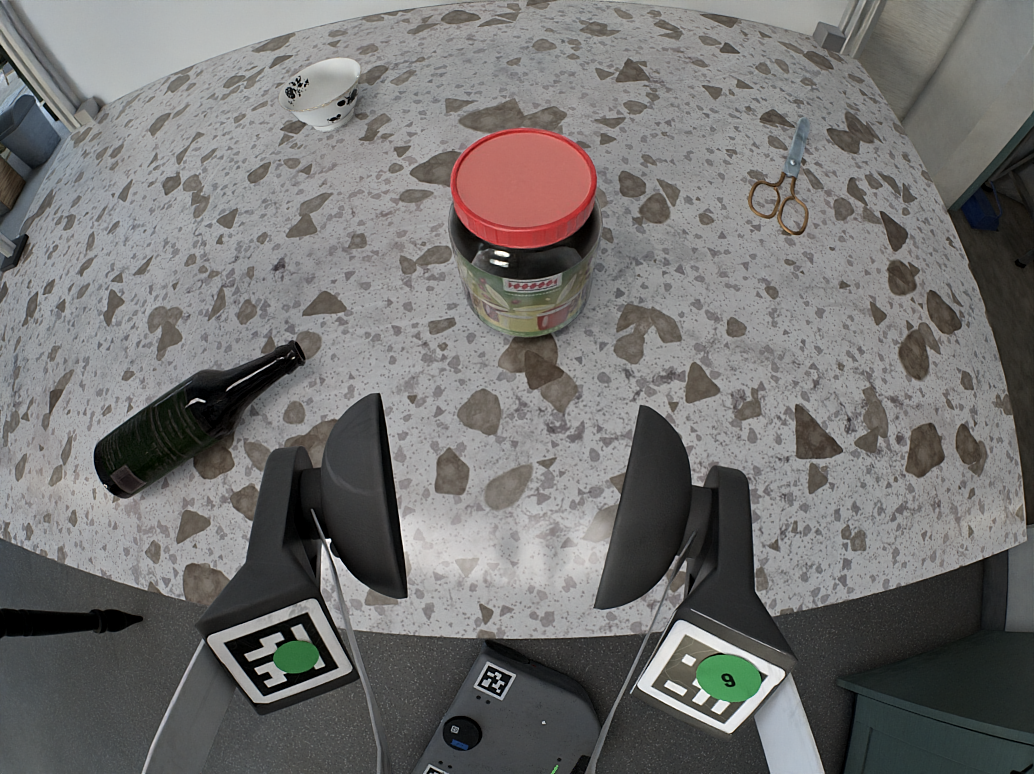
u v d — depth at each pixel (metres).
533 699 0.794
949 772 0.414
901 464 0.343
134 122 0.535
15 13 0.271
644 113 0.466
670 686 0.064
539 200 0.265
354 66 0.441
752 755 0.851
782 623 0.953
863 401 0.362
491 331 0.390
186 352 0.397
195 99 0.530
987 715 0.402
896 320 0.385
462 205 0.263
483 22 0.535
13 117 1.265
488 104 0.475
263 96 0.511
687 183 0.434
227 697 0.056
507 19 0.536
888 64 1.047
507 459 0.359
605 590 0.076
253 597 0.056
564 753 0.756
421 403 0.374
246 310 0.406
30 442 0.374
